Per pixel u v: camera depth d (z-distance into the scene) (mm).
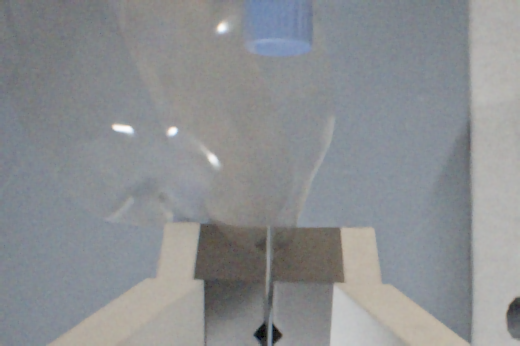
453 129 564
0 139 386
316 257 144
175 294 134
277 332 146
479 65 576
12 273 389
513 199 559
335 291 139
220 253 143
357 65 515
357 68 515
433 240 552
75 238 407
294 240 148
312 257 144
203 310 140
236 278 139
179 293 134
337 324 141
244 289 139
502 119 564
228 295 140
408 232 539
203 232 148
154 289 134
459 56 569
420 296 545
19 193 391
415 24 544
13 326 389
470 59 580
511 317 450
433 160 553
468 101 581
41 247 397
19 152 392
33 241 395
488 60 571
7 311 388
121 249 422
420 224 545
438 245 555
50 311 400
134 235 426
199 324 140
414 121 543
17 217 391
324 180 499
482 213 574
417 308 135
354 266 143
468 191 573
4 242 387
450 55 563
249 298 140
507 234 561
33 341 395
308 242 148
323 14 500
